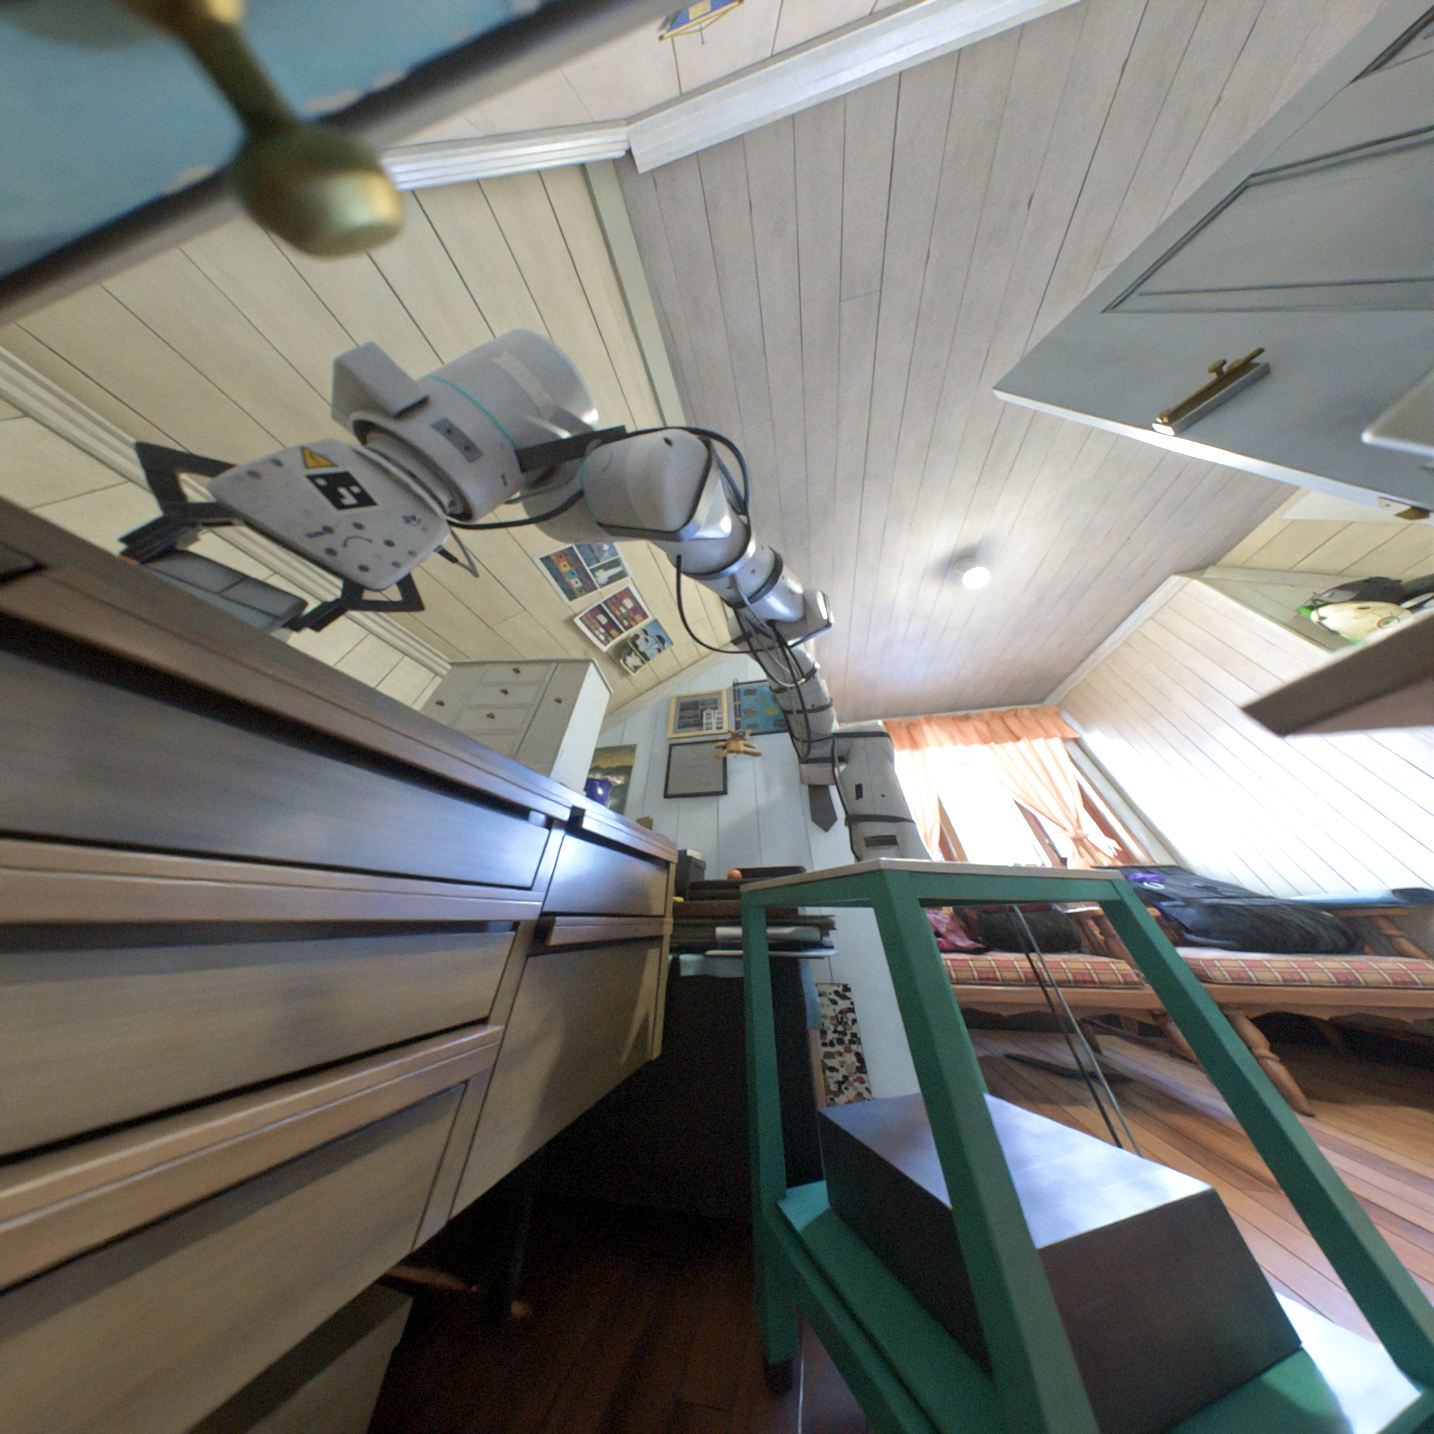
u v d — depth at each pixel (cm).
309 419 74.8
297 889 21.3
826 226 83.7
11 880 13.8
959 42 65.6
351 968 24.8
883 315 96.0
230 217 12.1
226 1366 17.6
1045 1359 22.1
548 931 40.9
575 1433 35.6
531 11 9.0
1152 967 46.4
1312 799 137.5
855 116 72.2
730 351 102.1
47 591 15.4
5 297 13.1
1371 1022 132.1
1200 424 51.6
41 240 11.5
